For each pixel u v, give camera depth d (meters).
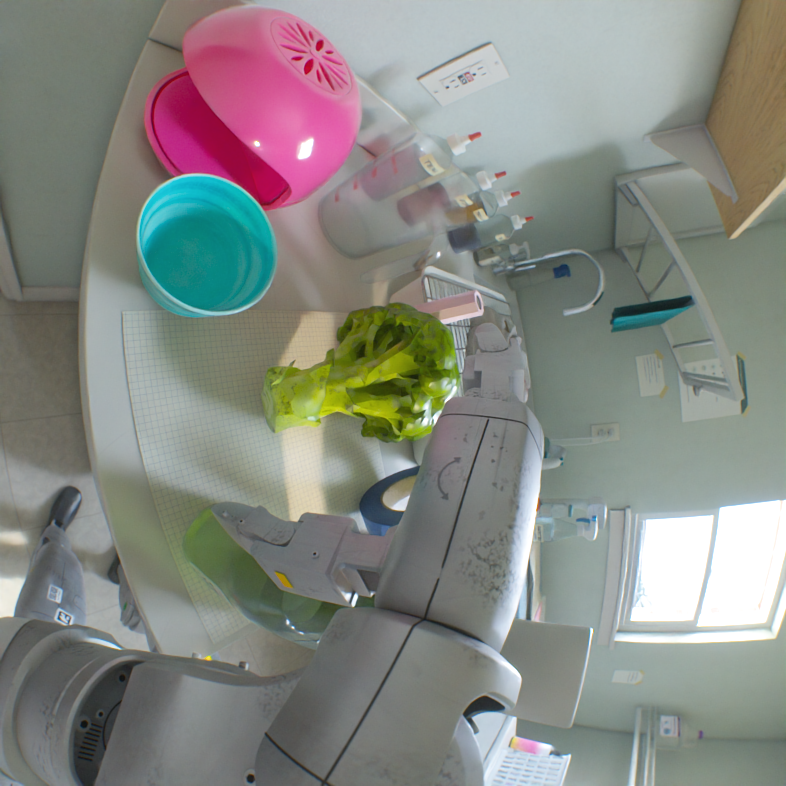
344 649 0.057
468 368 0.146
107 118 0.238
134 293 0.188
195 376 0.226
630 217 0.713
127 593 0.487
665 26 0.171
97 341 0.165
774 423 0.680
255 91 0.146
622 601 1.087
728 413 0.797
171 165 0.186
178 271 0.212
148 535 0.177
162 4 0.134
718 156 0.321
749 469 0.741
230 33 0.120
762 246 0.648
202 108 0.202
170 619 0.171
